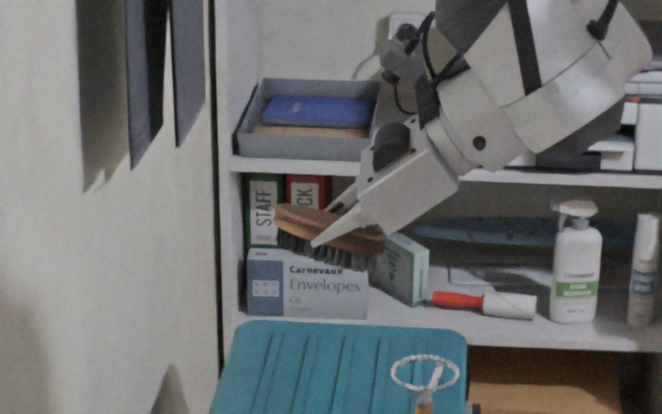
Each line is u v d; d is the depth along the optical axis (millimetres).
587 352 3025
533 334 2740
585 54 1099
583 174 2595
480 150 1200
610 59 1124
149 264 2148
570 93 1092
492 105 1198
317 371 2084
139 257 2077
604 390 2874
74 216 1707
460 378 2066
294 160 2653
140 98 1727
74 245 1712
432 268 3016
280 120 2820
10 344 1468
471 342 2741
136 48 1694
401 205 1225
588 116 1095
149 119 1782
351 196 1307
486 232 2910
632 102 2545
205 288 2651
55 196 1620
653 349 2710
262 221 2826
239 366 2097
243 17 2744
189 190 2452
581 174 2595
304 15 2956
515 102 1110
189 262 2479
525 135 1126
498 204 3072
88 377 1800
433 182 1215
